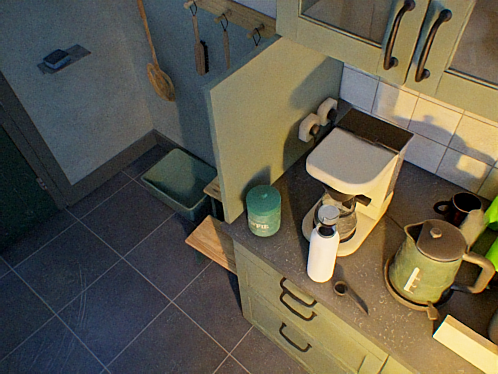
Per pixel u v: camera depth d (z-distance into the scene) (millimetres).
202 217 2529
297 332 1654
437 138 1384
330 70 1394
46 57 2034
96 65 2293
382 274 1261
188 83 2200
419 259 1078
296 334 1676
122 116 2596
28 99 2109
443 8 791
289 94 1263
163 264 2346
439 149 1406
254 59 1042
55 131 2303
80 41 2163
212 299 2207
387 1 1123
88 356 2068
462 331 1050
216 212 2220
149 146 2879
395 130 1150
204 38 1879
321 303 1240
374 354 1306
